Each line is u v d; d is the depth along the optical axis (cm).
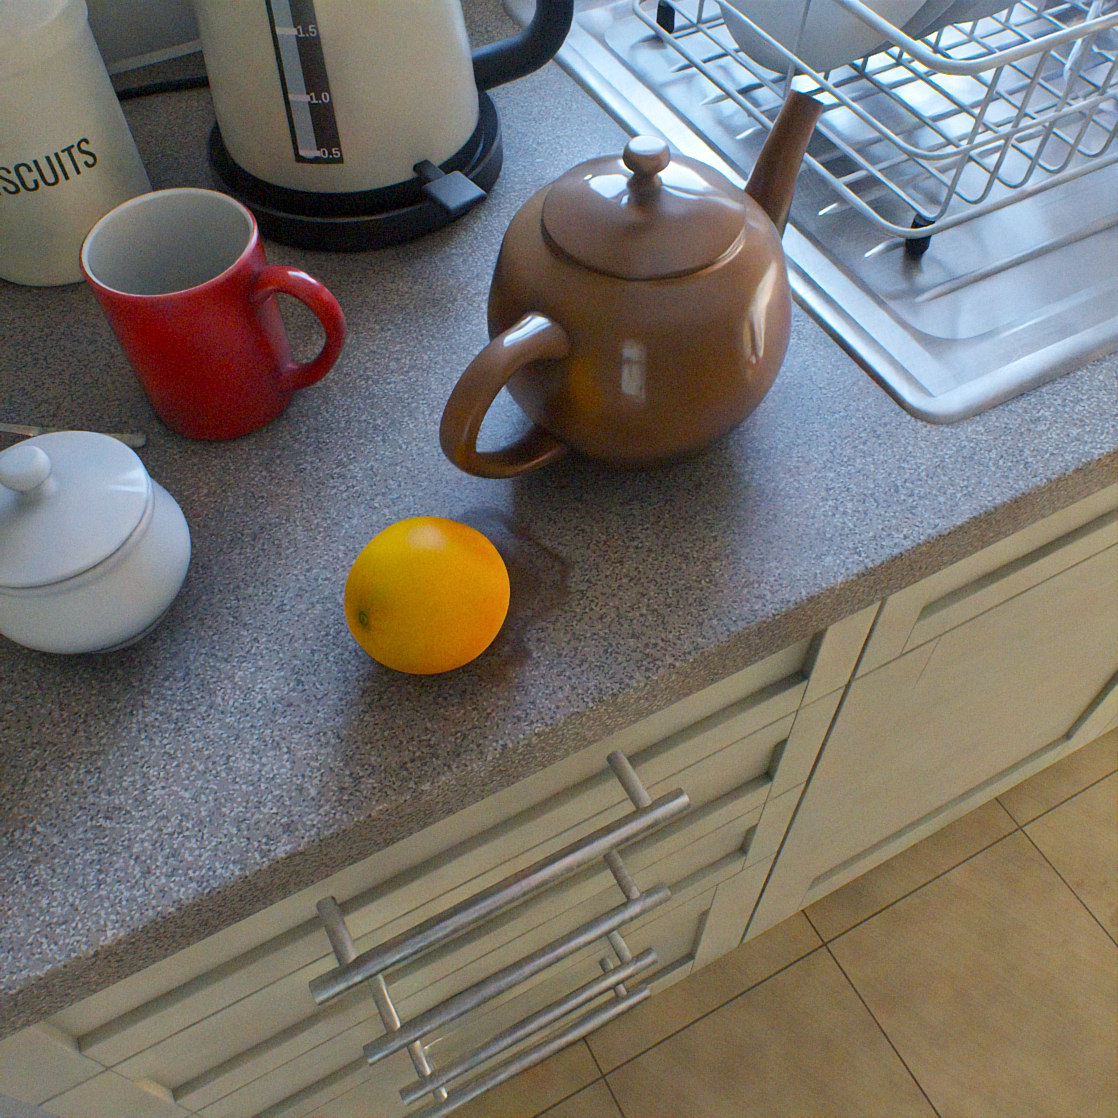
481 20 76.8
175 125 69.7
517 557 48.6
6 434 53.7
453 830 54.2
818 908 129.0
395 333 57.6
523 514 50.1
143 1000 51.1
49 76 52.2
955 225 62.6
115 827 41.4
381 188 59.8
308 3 52.0
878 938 126.8
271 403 52.7
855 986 123.7
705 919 95.2
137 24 72.3
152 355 48.0
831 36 63.0
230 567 48.6
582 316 42.7
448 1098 80.5
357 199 60.0
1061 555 67.0
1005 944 126.1
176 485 51.5
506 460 46.1
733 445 52.4
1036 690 95.0
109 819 41.6
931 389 54.0
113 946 39.0
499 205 64.0
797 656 59.8
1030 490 50.4
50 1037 47.5
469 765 42.7
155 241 51.1
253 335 49.2
